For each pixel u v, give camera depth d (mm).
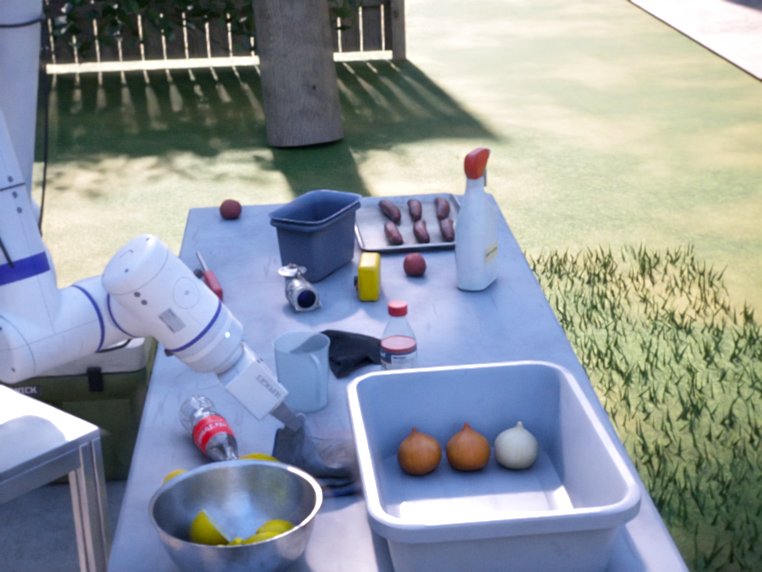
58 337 1774
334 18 8832
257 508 1798
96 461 2079
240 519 1795
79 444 2045
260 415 1855
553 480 1924
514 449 1935
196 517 1733
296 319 2555
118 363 3355
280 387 1852
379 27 8870
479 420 2015
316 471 1915
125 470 3480
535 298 2621
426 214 3154
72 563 3137
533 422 2019
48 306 1768
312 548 1781
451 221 3013
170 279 1765
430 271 2786
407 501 1880
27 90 1926
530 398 2015
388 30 8879
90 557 2122
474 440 1938
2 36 1851
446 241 2962
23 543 3229
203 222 3152
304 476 1754
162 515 1723
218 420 2025
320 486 1907
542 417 2011
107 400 3396
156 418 2167
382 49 8923
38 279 1760
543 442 2010
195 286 1796
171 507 1746
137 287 1747
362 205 3236
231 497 1799
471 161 2582
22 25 1816
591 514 1594
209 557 1610
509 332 2462
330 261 2766
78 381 3366
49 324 1766
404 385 1993
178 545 1623
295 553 1657
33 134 1990
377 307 2601
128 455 3459
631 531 1797
